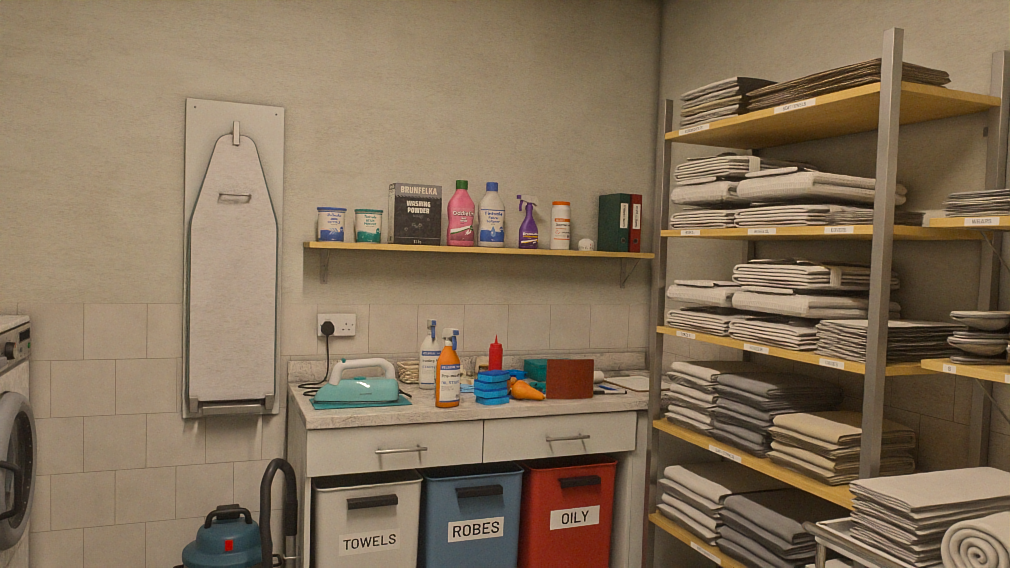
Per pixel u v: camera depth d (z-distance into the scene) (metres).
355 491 2.322
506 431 2.478
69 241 2.492
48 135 2.451
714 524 2.332
